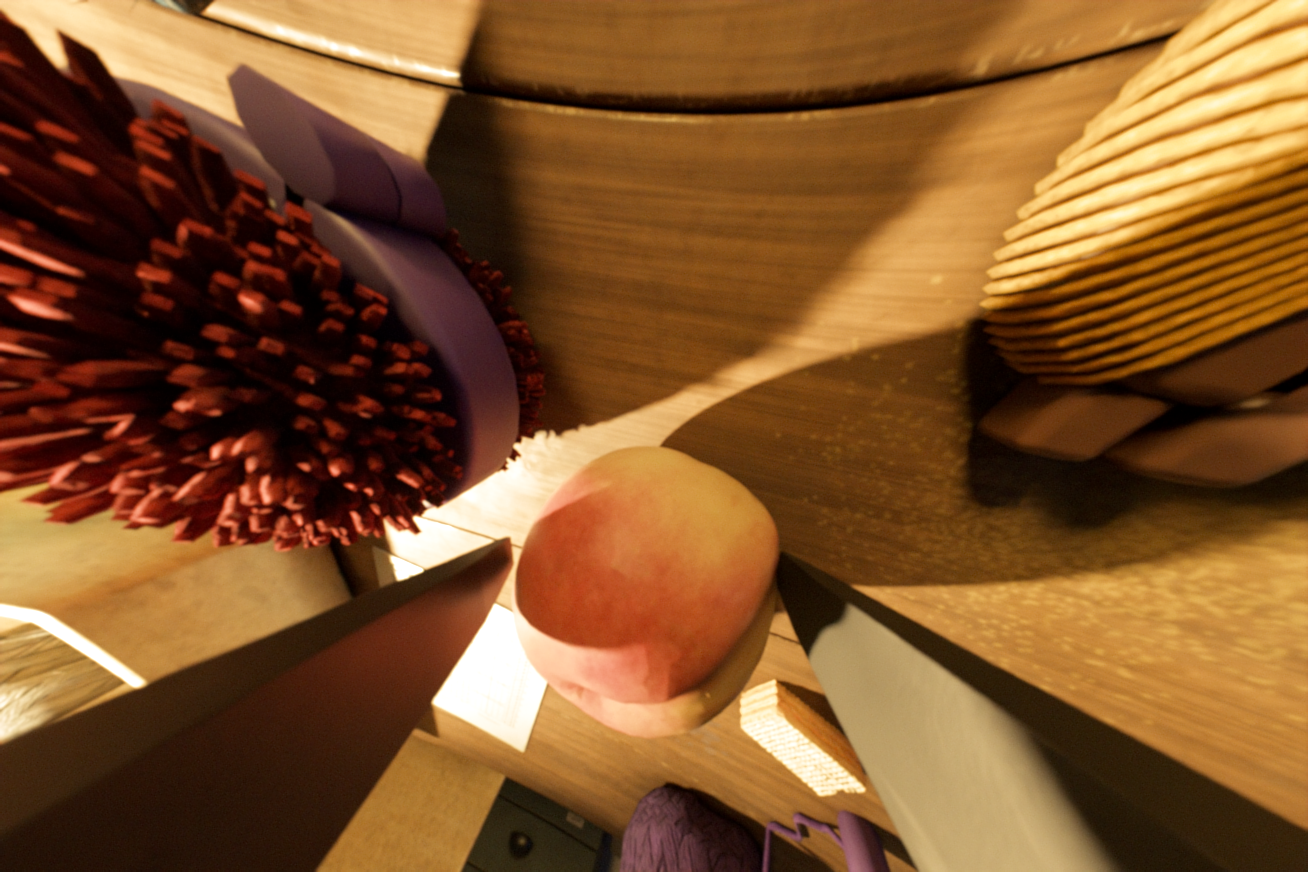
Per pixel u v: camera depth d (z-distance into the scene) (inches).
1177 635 3.99
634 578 2.32
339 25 3.68
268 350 2.06
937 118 2.73
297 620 9.07
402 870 18.71
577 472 3.39
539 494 6.01
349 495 2.74
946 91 2.76
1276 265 2.19
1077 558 3.86
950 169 2.81
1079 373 2.68
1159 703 4.38
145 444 2.10
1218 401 2.53
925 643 2.01
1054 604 4.16
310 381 2.11
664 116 3.14
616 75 3.12
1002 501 3.78
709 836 8.77
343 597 9.89
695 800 9.25
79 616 6.45
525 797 53.08
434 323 2.66
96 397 2.02
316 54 3.98
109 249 2.05
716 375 4.02
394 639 2.00
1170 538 3.59
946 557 4.25
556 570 2.54
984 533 3.99
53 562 6.84
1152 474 2.83
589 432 5.01
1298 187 2.09
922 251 3.02
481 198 3.92
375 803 20.42
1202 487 3.36
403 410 2.52
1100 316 2.39
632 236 3.61
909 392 3.52
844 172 2.94
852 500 4.25
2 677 12.12
